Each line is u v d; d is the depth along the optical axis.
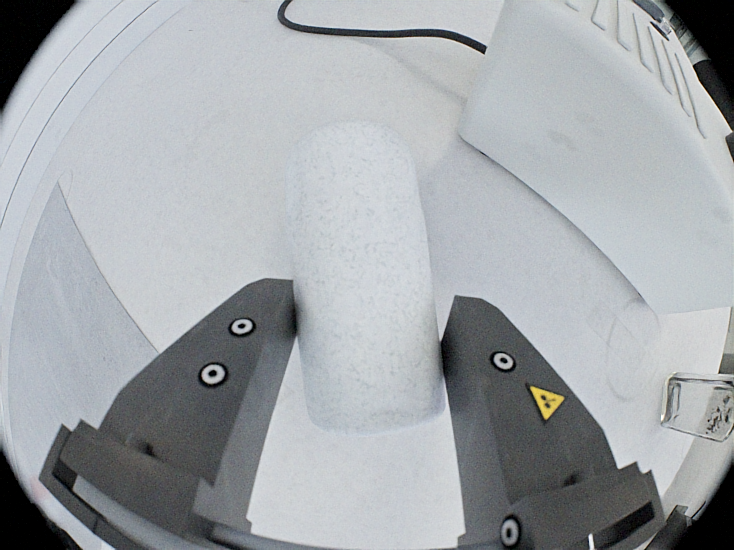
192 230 0.149
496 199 0.147
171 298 0.144
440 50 0.165
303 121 0.156
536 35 0.061
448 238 0.145
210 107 0.162
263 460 0.131
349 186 0.093
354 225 0.092
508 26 0.065
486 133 0.126
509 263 0.143
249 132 0.157
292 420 0.134
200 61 0.171
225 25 0.179
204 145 0.157
